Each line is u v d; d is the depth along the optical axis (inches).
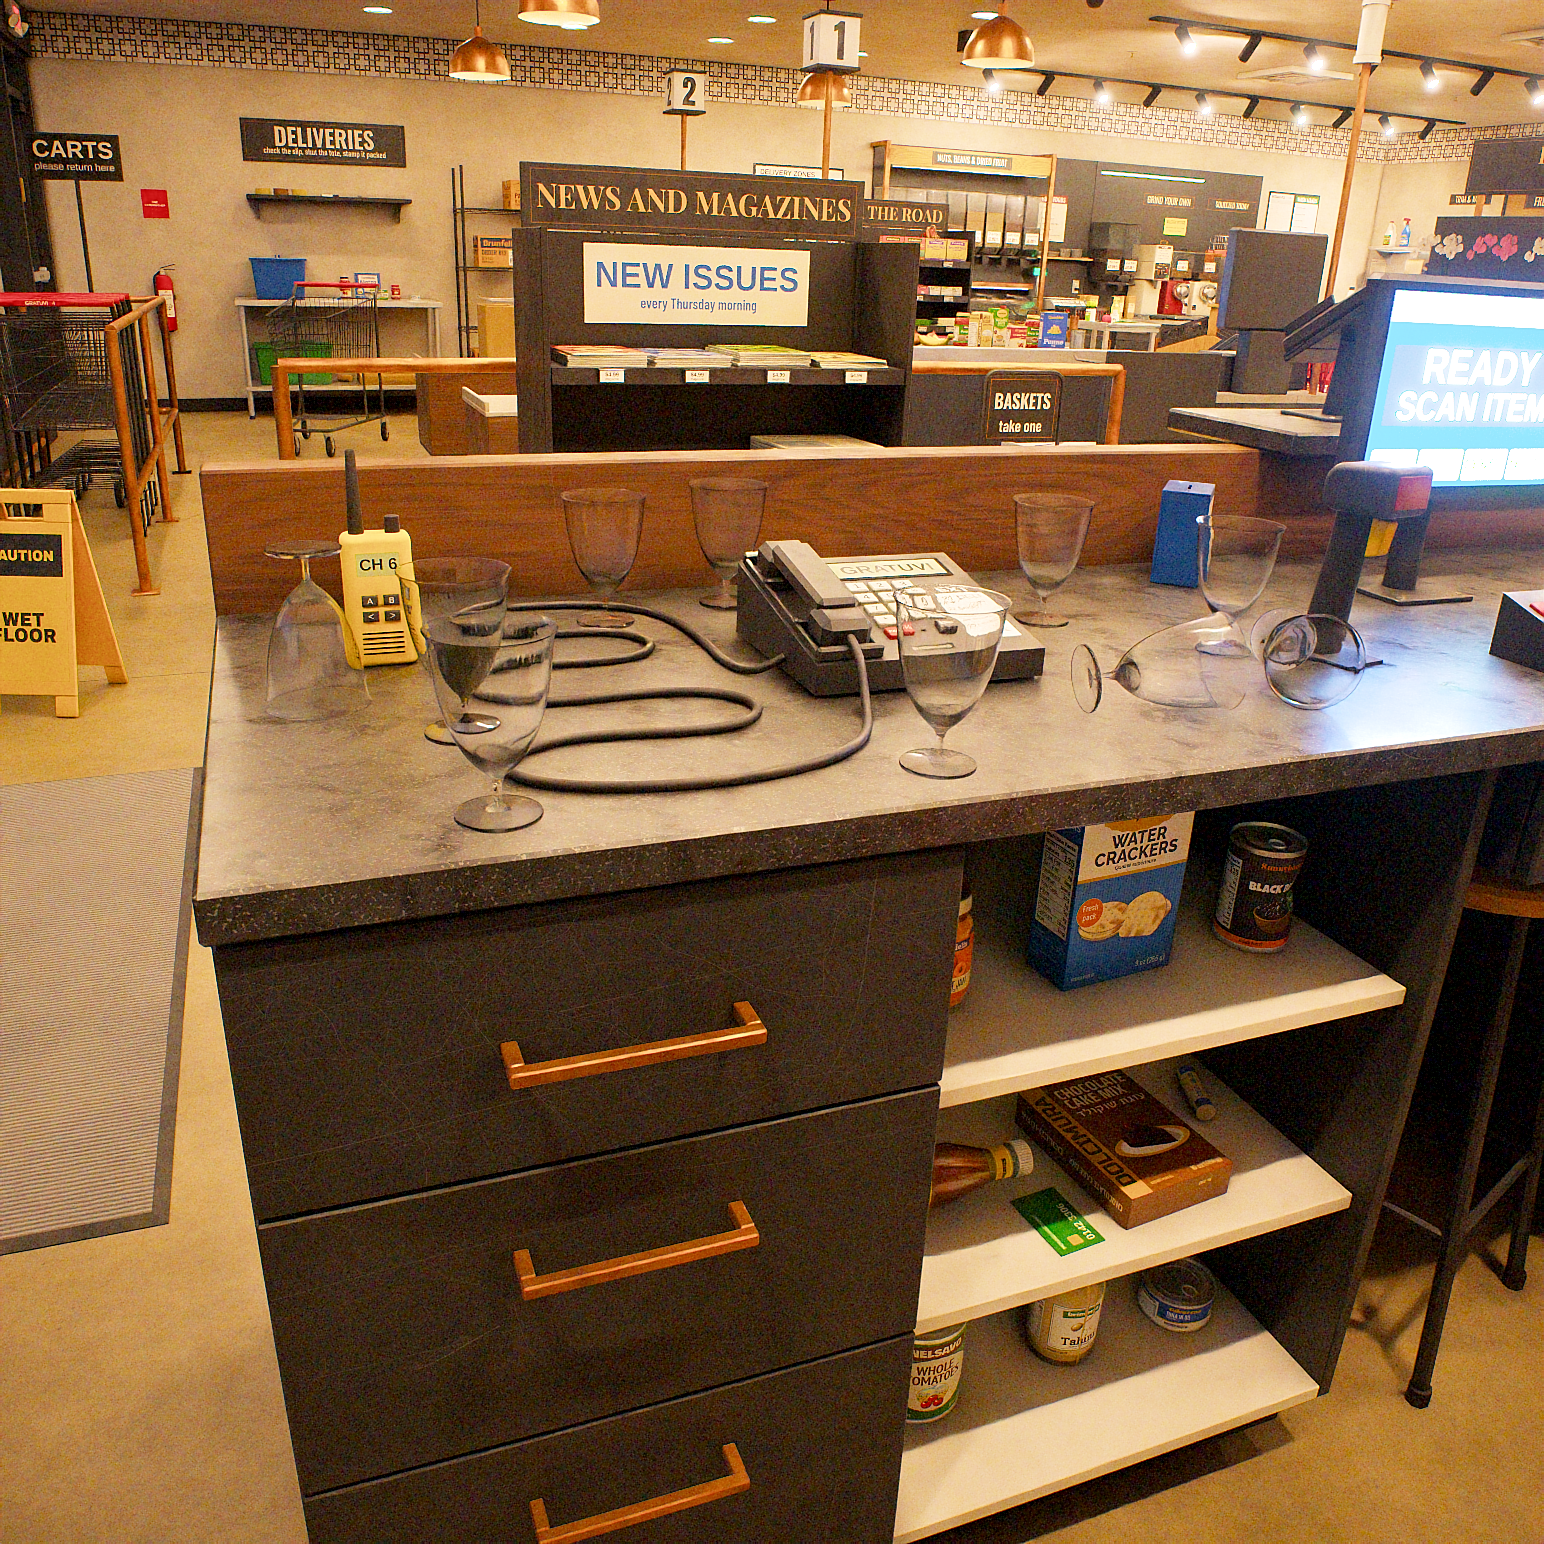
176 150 364.73
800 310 141.45
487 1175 34.23
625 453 54.68
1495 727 42.23
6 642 136.99
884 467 57.34
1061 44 350.24
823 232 139.37
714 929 33.72
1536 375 56.12
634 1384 38.66
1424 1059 75.63
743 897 33.69
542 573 53.46
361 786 34.16
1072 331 256.50
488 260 391.49
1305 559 66.60
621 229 131.72
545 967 32.30
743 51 385.89
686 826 32.54
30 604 136.51
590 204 129.73
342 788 33.99
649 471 53.54
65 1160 71.48
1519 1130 69.74
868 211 306.43
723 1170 36.83
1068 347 271.69
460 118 388.63
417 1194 33.44
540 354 122.20
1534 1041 68.34
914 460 57.74
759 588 46.19
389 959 30.67
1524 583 63.51
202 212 372.86
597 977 32.96
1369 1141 50.66
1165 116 471.21
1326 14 290.96
